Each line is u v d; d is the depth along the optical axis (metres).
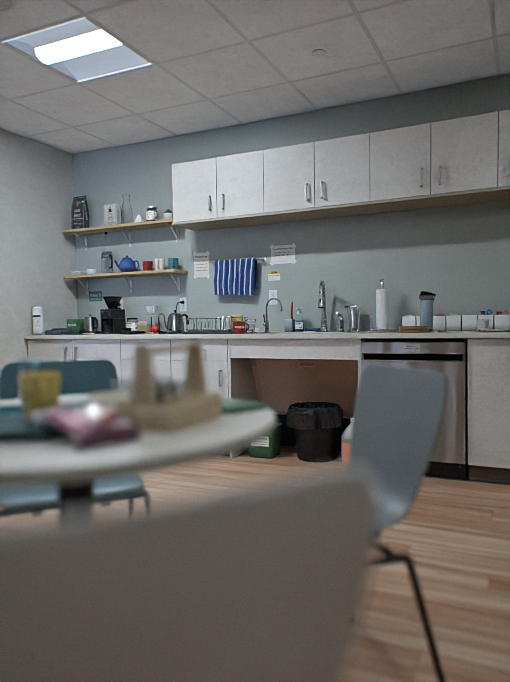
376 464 1.601
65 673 0.426
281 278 4.414
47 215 4.976
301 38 3.170
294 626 0.525
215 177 4.227
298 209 3.953
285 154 3.983
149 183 4.897
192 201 4.320
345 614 0.558
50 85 3.745
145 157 4.903
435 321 3.838
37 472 0.841
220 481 3.416
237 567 0.472
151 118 4.354
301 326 4.245
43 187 4.936
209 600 0.468
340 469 0.507
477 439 3.282
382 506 1.479
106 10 2.867
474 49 3.350
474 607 1.901
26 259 4.769
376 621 1.818
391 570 2.180
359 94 3.962
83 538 0.402
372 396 1.687
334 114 4.179
